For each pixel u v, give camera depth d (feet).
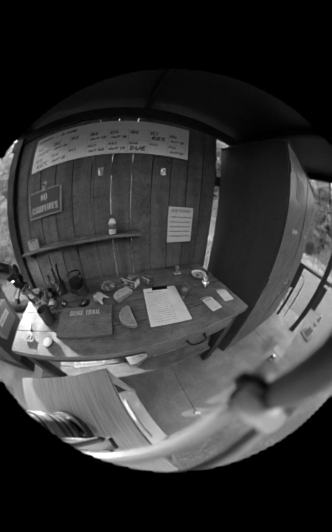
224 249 3.369
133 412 1.531
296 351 2.999
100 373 1.190
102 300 2.221
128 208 2.454
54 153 0.971
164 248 3.280
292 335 3.852
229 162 2.310
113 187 2.091
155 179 2.334
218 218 3.340
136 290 2.599
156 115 1.310
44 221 1.681
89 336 1.453
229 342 3.464
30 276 1.898
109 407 0.766
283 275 2.808
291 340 3.621
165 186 2.498
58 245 1.893
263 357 3.334
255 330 4.620
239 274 2.983
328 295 6.130
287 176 1.180
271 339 4.009
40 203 1.410
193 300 2.440
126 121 1.243
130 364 2.524
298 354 2.812
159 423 1.592
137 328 1.784
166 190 2.556
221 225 3.294
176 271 3.222
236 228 2.824
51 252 2.069
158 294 2.520
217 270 3.784
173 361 2.801
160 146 1.902
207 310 2.208
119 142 1.545
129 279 2.639
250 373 0.211
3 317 0.993
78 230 2.197
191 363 3.546
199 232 3.453
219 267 3.680
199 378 3.024
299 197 1.506
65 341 1.272
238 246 2.882
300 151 1.126
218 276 3.776
